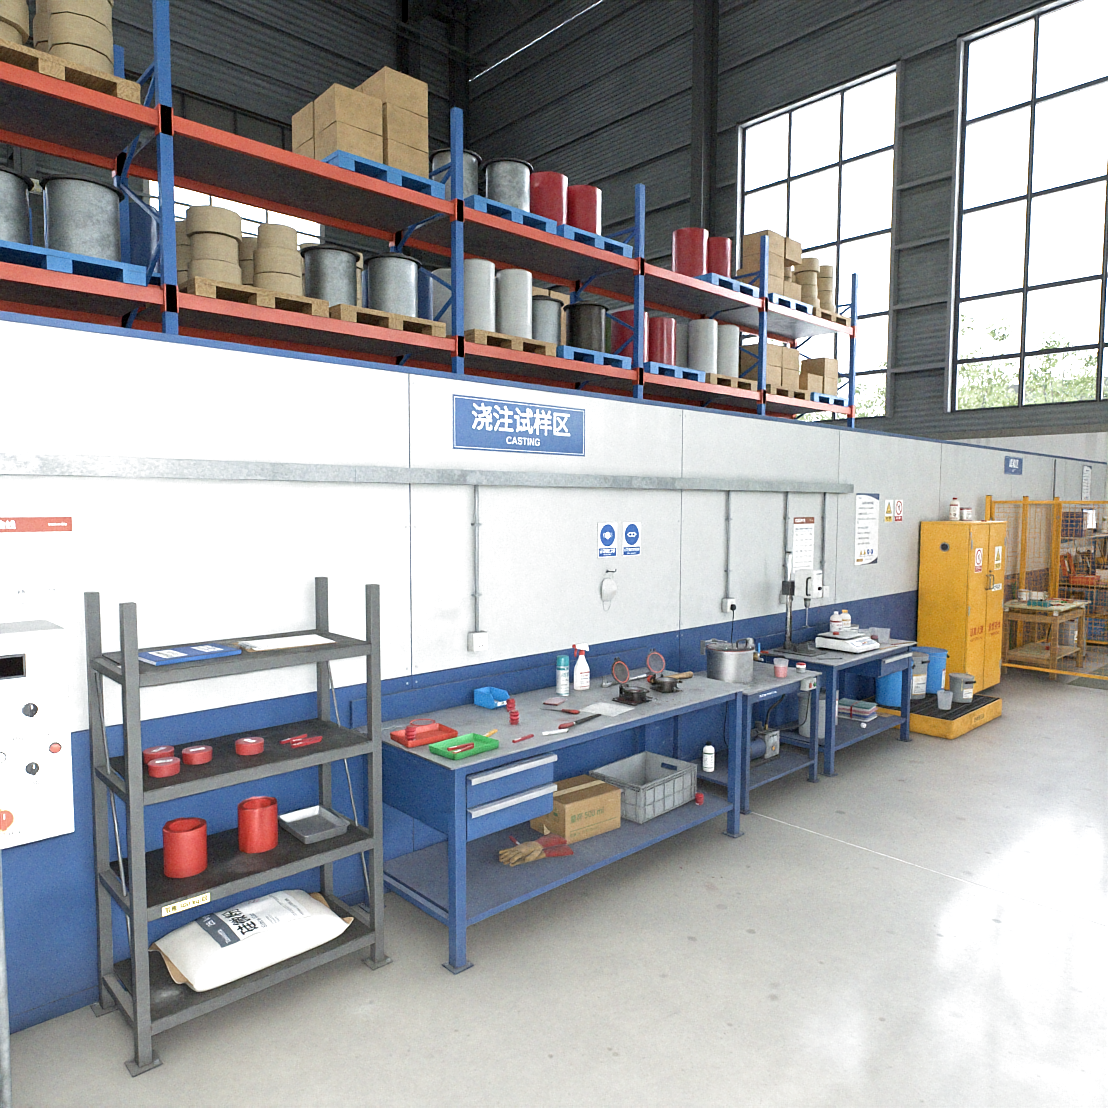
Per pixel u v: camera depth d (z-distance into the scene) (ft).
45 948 9.296
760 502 18.896
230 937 9.556
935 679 23.401
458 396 12.830
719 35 56.713
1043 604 27.609
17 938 9.100
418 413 12.351
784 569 19.774
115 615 9.611
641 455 15.929
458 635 13.097
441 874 11.754
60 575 9.188
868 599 22.919
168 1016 8.720
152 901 8.660
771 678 16.723
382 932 10.523
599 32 64.756
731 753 14.543
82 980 9.579
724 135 56.788
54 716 6.605
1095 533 36.759
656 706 13.080
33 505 8.983
